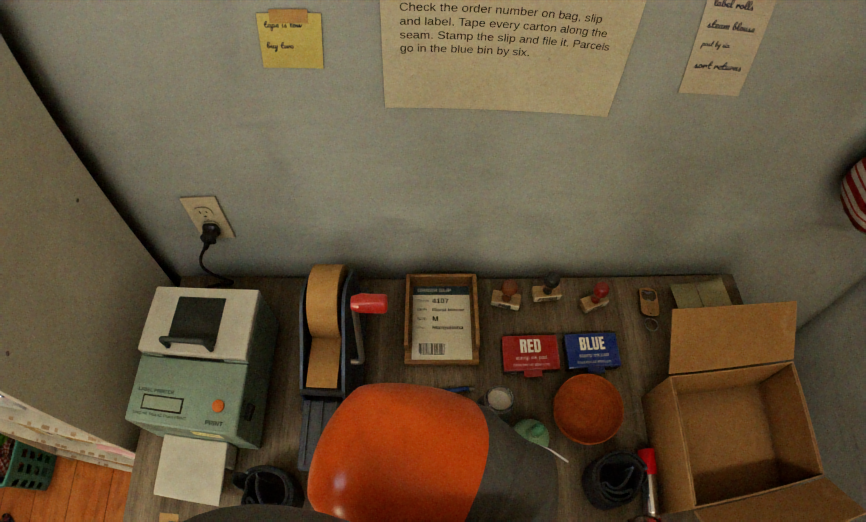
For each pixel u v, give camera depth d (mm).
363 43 503
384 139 626
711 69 493
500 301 825
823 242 790
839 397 964
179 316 697
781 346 620
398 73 535
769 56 463
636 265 873
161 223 791
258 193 722
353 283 763
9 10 417
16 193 470
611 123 584
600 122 584
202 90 552
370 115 592
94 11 441
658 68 505
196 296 719
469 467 246
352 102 574
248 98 566
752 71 486
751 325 624
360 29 487
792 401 599
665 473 600
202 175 686
